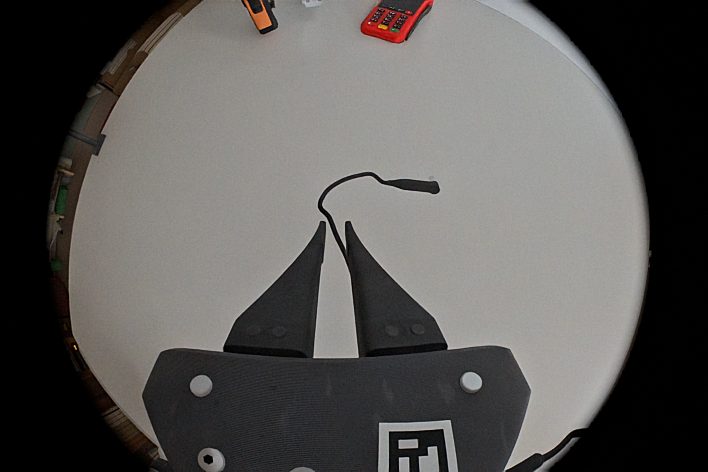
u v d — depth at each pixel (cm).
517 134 24.5
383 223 25.2
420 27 26.3
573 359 21.9
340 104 26.3
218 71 28.3
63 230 119.6
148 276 27.2
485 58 25.3
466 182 24.7
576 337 22.2
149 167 28.2
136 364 26.8
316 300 9.6
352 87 26.3
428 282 24.5
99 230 28.9
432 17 26.4
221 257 26.3
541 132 24.2
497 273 23.9
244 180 26.6
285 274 9.6
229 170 26.8
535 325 23.1
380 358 5.2
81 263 29.5
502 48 25.2
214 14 30.5
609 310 21.5
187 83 28.8
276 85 27.1
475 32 25.7
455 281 24.3
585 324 22.1
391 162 25.4
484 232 24.3
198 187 27.1
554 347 22.5
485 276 24.0
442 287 24.4
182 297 26.5
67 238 117.1
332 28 27.3
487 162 24.7
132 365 26.9
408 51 26.2
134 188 28.3
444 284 24.4
